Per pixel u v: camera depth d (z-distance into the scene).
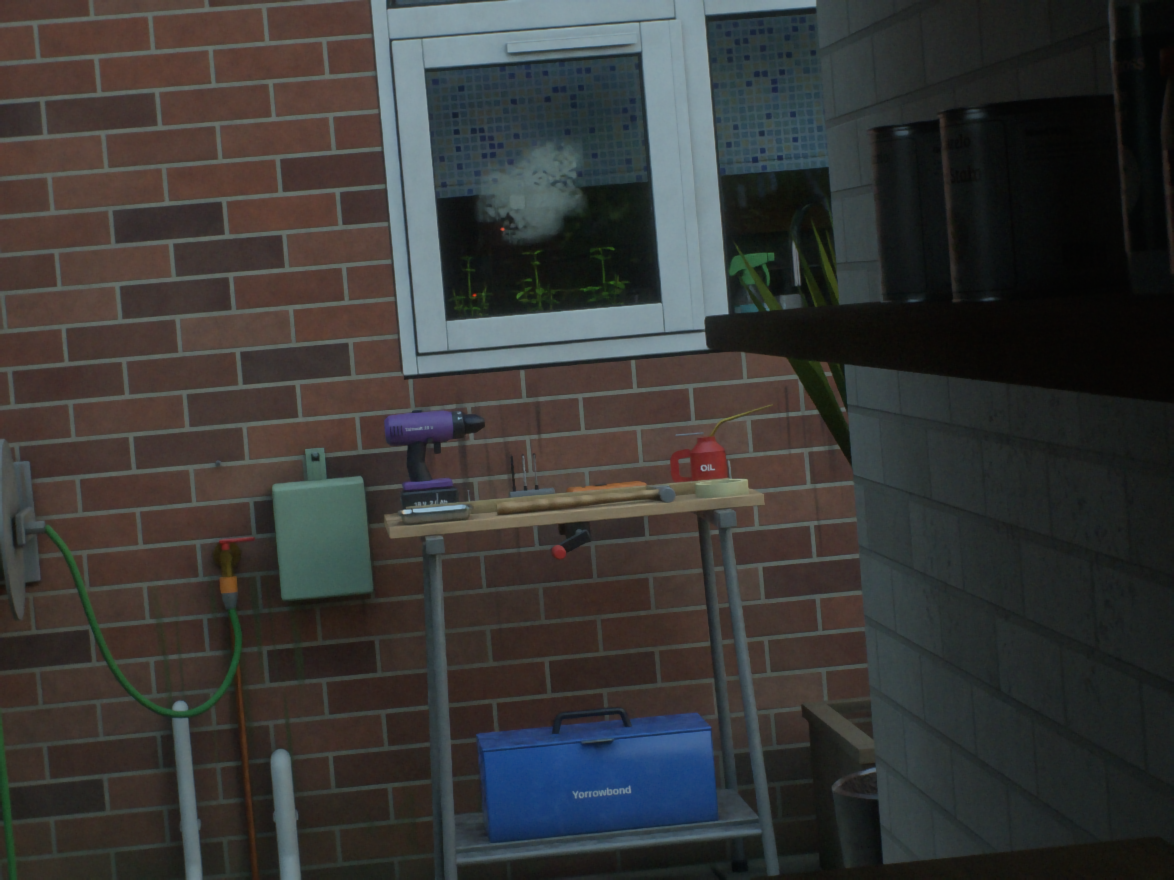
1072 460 2.262
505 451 6.043
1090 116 1.663
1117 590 2.166
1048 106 1.656
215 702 5.914
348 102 5.979
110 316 5.955
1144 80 1.416
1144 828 2.150
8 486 5.744
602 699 6.085
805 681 6.124
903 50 2.741
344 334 6.001
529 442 6.046
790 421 6.095
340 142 5.982
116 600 5.983
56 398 5.952
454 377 6.026
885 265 1.855
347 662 6.032
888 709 3.105
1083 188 1.662
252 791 6.027
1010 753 2.558
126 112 5.939
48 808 5.989
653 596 6.085
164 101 5.945
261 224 5.975
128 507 5.976
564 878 6.096
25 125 5.921
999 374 1.165
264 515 6.003
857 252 3.052
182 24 5.941
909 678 2.977
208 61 5.949
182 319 5.969
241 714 5.990
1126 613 2.147
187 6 5.940
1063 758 2.372
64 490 5.963
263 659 6.016
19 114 5.919
